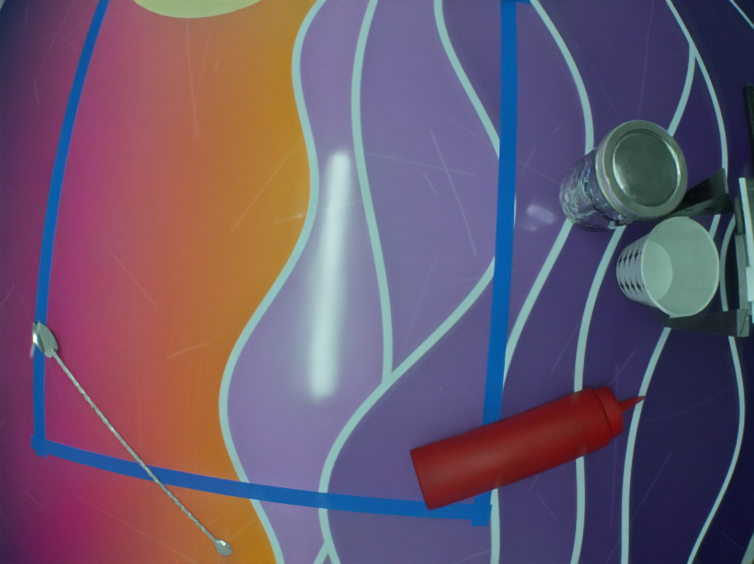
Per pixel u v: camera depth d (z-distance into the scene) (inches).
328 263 20.59
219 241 20.62
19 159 20.75
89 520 20.24
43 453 20.33
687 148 20.75
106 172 20.71
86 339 20.50
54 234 20.63
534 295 20.56
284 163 20.71
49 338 20.38
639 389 20.44
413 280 20.57
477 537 20.26
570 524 20.26
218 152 20.73
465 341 20.50
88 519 20.24
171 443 20.37
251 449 20.37
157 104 20.80
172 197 20.68
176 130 20.76
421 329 20.52
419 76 20.82
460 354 20.49
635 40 20.91
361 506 20.29
